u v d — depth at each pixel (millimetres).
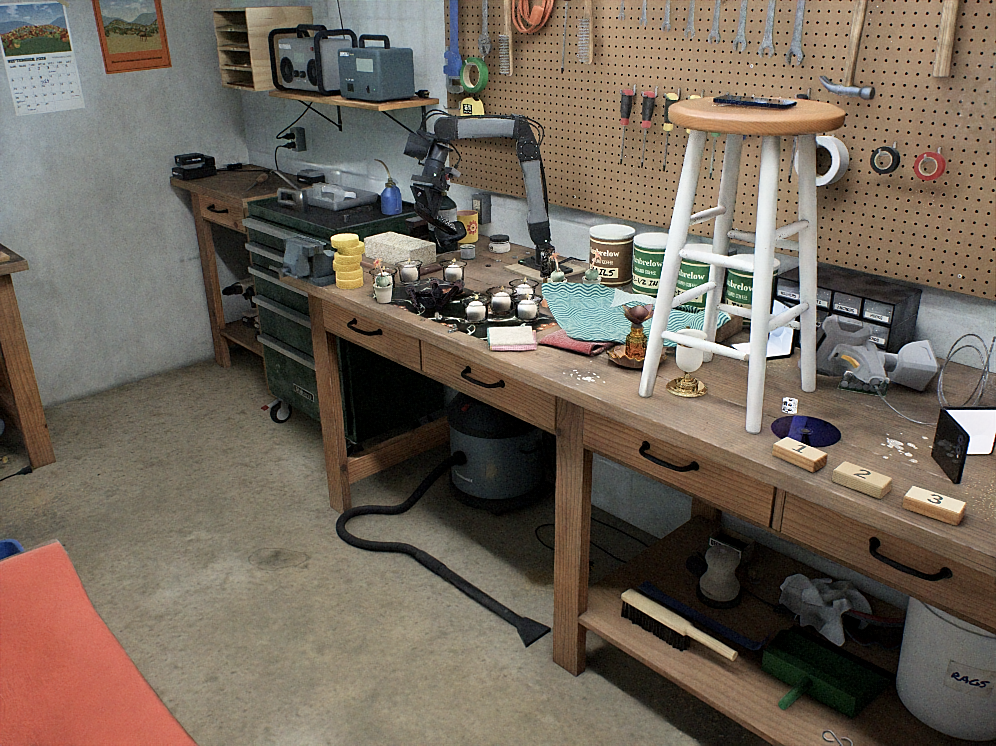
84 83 3653
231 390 4086
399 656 2438
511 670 2383
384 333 2550
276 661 2424
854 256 2136
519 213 2988
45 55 3519
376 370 3292
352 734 2181
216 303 4189
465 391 2348
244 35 3640
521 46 2734
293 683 2345
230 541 2960
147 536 2991
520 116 2500
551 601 2651
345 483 3052
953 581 1474
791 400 1853
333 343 2845
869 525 1490
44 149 3618
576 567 2216
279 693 2312
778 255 2312
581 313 2324
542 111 2749
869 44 1964
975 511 1458
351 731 2190
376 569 2808
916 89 1918
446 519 3070
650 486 2902
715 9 2170
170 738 1352
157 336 4205
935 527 1417
